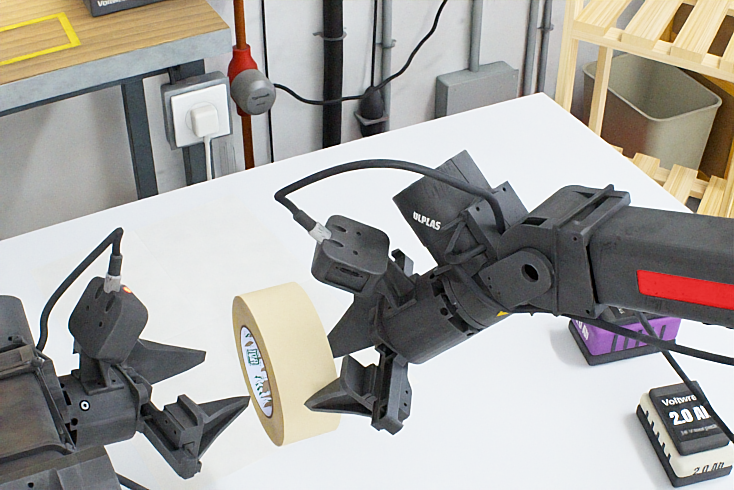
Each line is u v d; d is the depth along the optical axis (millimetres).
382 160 597
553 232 577
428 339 687
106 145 1997
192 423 663
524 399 1020
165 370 765
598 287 580
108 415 661
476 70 2321
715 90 2300
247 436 975
